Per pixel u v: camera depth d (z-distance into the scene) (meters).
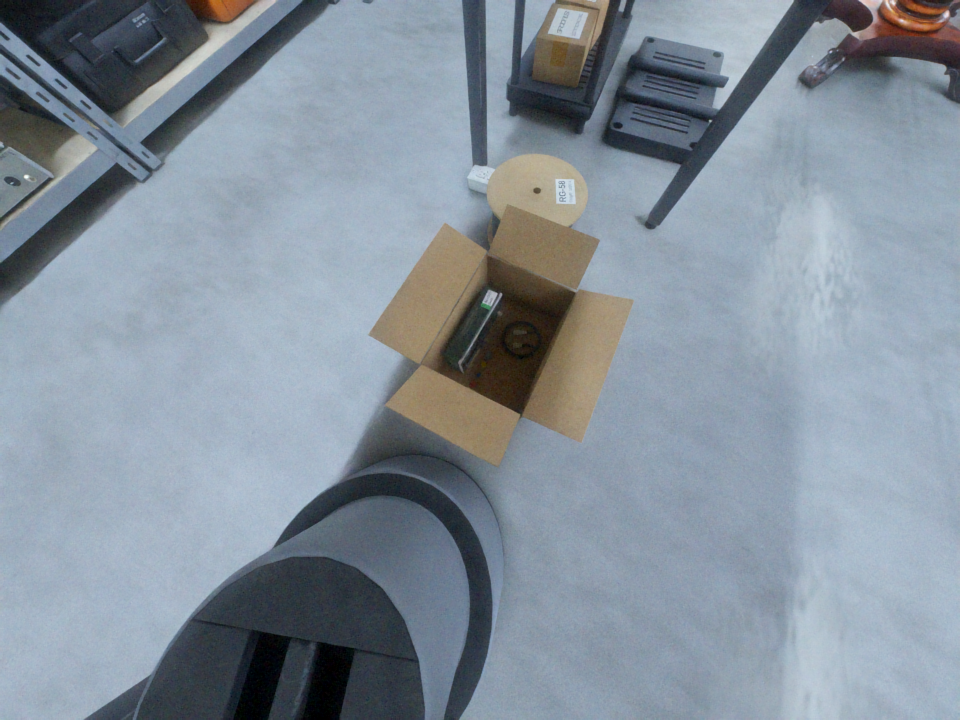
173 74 0.991
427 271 0.622
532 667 0.556
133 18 0.885
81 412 0.726
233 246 0.893
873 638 0.567
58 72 0.831
